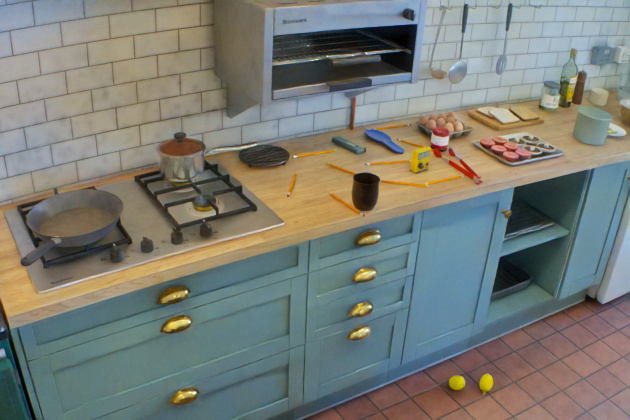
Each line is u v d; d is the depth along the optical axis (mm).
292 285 2179
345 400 2783
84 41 1921
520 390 2909
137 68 2071
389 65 2331
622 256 3243
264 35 1877
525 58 3016
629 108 3128
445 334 2814
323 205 2158
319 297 2278
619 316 3402
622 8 3191
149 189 2164
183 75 2177
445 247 2515
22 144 1989
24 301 1670
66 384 1893
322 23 1956
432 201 2267
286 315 2249
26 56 1843
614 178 2922
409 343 2704
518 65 3017
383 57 2355
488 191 2401
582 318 3362
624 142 2879
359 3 1983
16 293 1695
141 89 2121
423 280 2536
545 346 3161
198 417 2278
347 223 2108
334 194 2223
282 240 2000
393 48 2198
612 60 3377
